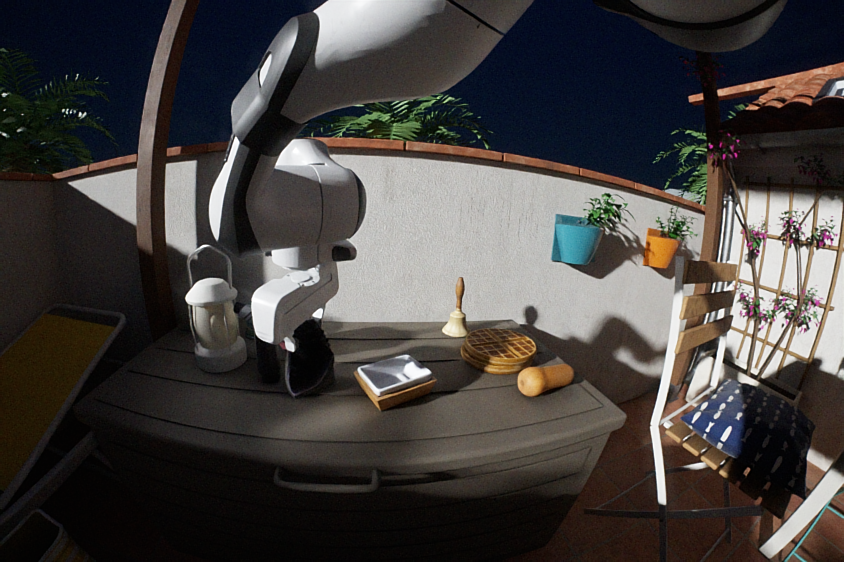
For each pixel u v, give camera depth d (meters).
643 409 1.140
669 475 0.699
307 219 0.279
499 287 0.944
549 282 0.977
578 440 0.411
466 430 0.417
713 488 0.552
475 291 0.932
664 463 0.766
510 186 0.878
